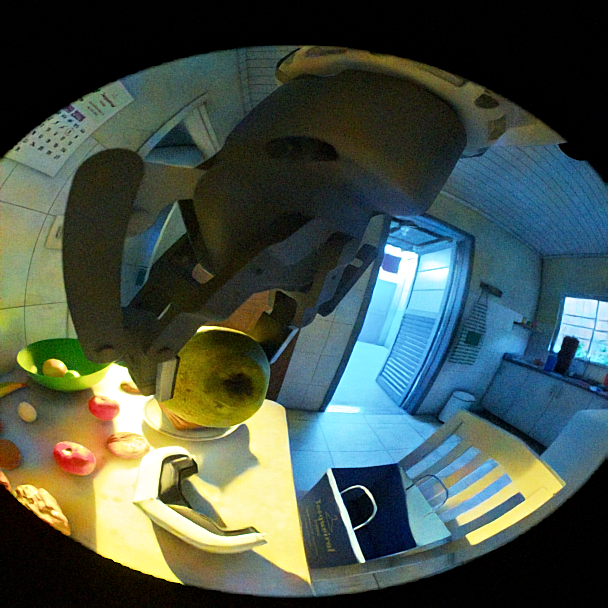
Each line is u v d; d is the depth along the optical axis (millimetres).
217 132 687
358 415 1688
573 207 473
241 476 250
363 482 356
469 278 1547
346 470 337
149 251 2615
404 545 125
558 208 637
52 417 201
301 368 1597
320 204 59
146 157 1146
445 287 1785
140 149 381
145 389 72
